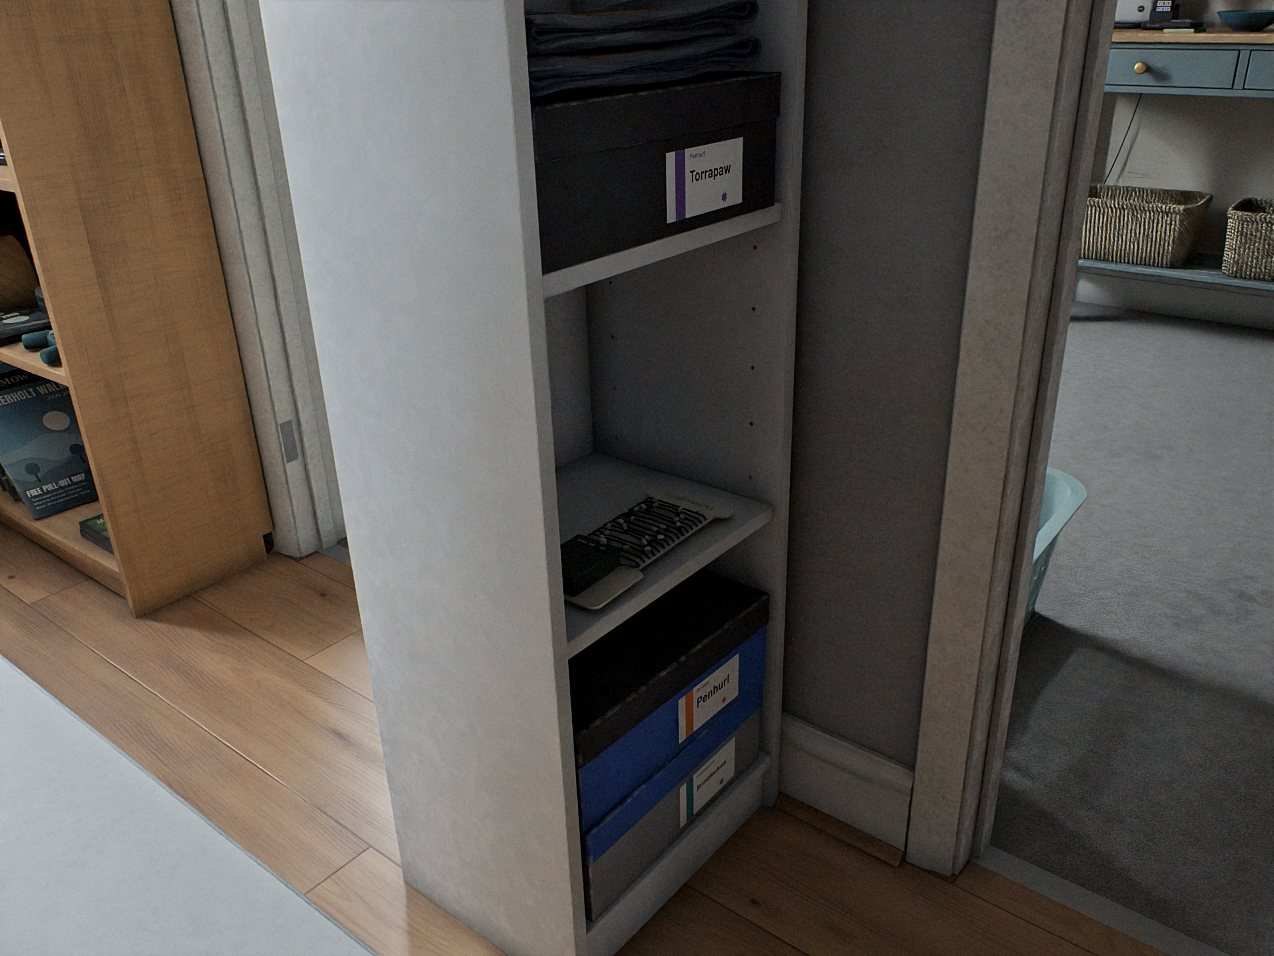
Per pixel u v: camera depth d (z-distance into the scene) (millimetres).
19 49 1459
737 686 1211
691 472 1238
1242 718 1493
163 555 1821
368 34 787
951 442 1037
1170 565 1878
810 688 1292
